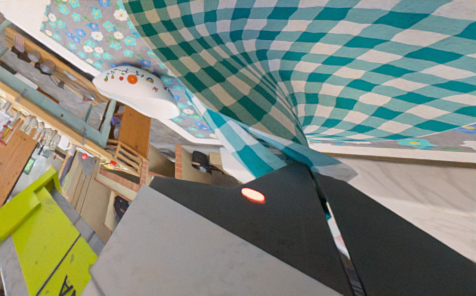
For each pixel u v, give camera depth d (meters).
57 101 3.660
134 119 1.638
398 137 0.126
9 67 3.562
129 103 0.222
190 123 0.273
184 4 0.128
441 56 0.087
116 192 2.732
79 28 0.228
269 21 0.119
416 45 0.090
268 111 0.083
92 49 0.248
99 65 0.274
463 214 0.131
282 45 0.127
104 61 0.258
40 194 0.072
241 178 0.270
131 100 0.236
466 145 0.120
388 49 0.099
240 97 0.088
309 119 0.136
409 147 0.139
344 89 0.127
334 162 0.053
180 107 0.253
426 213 0.147
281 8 0.111
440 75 0.093
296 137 0.074
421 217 0.153
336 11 0.099
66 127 1.317
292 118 0.084
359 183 0.173
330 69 0.123
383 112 0.122
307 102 0.136
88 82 1.802
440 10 0.078
